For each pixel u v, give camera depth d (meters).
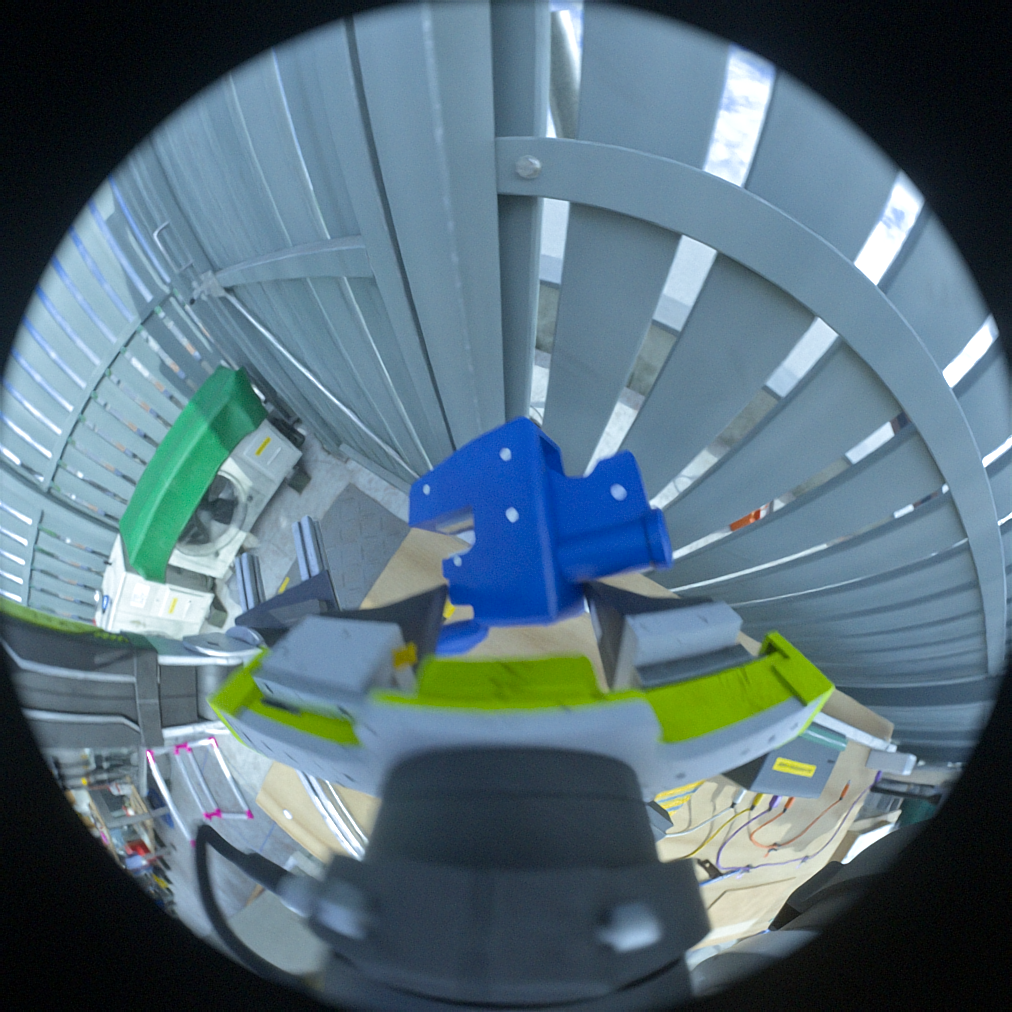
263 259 0.240
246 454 0.912
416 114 0.051
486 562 0.135
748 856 0.136
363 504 1.230
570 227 0.158
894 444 0.100
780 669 0.052
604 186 0.101
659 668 0.068
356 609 0.097
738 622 0.067
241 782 0.686
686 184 0.074
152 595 0.608
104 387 0.326
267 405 1.187
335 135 0.064
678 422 0.277
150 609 0.598
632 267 0.166
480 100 0.052
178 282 0.420
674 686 0.062
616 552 0.107
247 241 0.233
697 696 0.056
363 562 1.136
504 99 0.062
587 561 0.114
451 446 0.490
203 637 0.144
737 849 0.151
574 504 0.126
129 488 0.624
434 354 0.265
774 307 0.119
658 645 0.069
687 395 0.242
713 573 0.488
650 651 0.070
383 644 0.073
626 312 0.206
